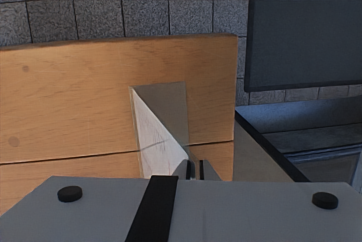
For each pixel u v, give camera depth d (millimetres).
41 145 317
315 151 1240
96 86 303
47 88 294
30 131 309
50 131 313
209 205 61
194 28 1198
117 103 314
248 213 58
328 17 1274
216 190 68
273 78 1346
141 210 57
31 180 332
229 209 59
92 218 55
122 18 1136
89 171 340
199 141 351
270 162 867
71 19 1101
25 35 1091
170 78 313
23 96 293
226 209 59
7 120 299
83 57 289
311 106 1444
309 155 1236
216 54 312
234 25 1223
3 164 319
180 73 313
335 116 1496
